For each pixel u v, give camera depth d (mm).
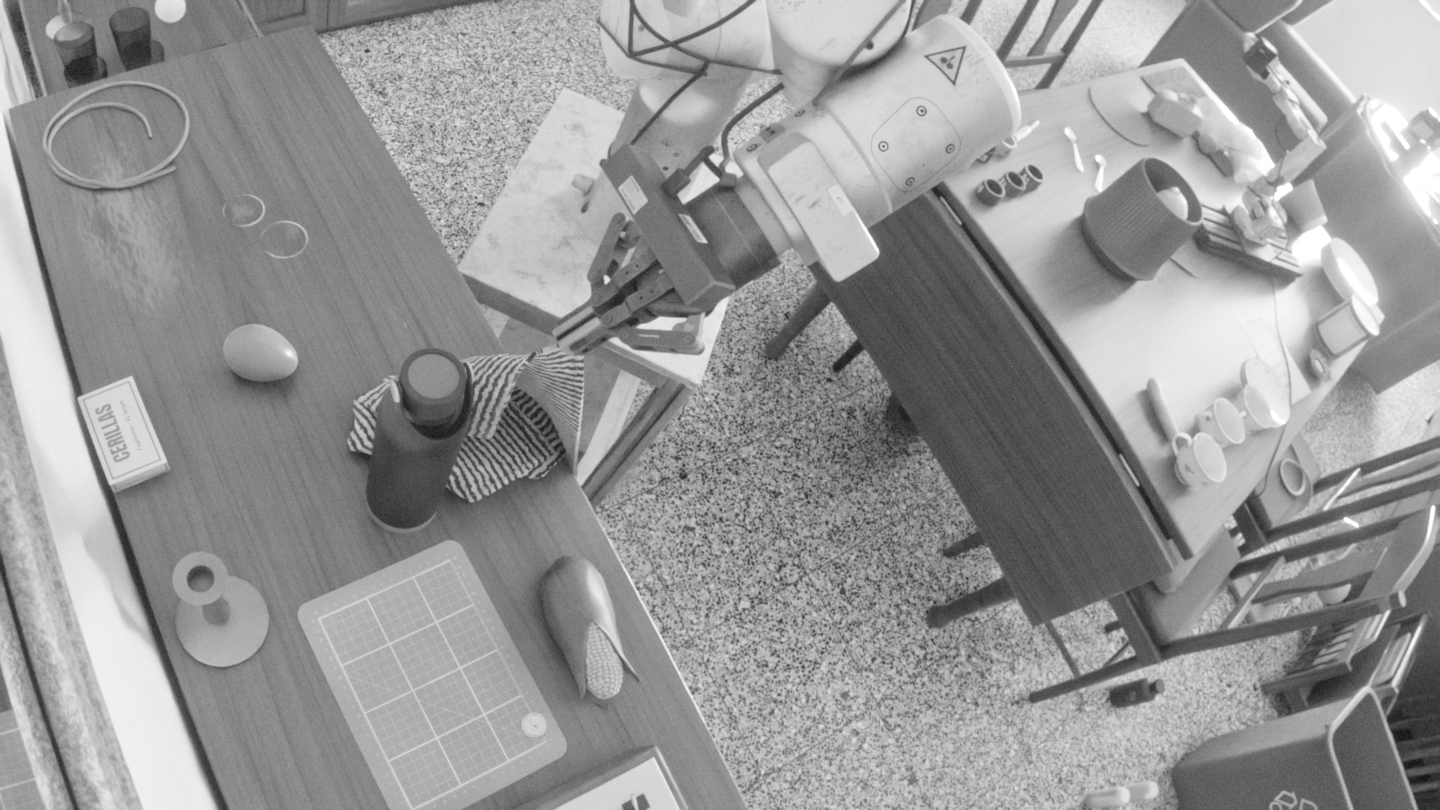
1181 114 1431
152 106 1087
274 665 780
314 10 2234
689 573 1732
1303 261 1354
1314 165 2086
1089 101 1472
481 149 2223
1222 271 1286
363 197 1035
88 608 514
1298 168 1162
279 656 784
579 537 857
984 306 1256
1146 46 3039
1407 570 806
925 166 487
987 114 459
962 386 1351
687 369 1115
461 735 760
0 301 590
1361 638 1408
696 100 946
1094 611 1734
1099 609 1737
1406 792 1039
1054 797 1522
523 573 837
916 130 475
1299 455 1461
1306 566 1545
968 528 1819
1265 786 1252
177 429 881
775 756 1563
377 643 794
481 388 726
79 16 1483
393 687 776
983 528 1383
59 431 682
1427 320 1757
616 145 1087
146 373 908
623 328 609
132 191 1019
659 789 675
